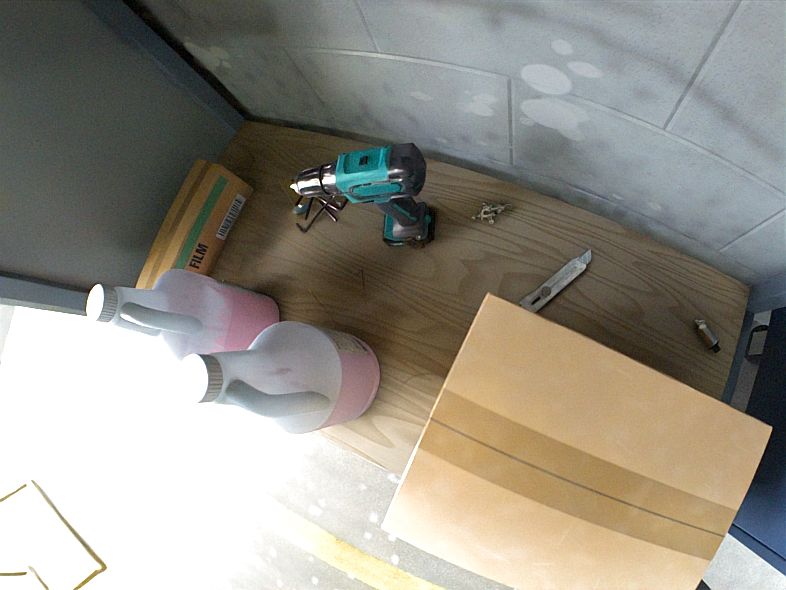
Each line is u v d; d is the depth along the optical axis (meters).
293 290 0.531
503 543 0.283
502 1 0.242
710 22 0.192
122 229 0.428
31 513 0.636
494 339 0.303
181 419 0.697
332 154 0.559
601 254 0.538
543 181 0.565
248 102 0.546
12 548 0.610
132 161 0.396
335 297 0.530
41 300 0.293
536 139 0.455
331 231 0.542
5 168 0.204
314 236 0.541
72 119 0.266
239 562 0.658
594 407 0.297
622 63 0.273
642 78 0.281
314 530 0.675
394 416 0.511
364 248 0.538
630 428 0.295
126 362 0.711
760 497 0.428
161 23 0.307
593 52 0.273
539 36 0.274
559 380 0.299
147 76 0.346
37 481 0.653
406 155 0.338
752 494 0.448
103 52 0.260
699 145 0.337
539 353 0.302
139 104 0.359
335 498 0.685
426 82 0.395
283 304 0.528
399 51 0.343
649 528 0.285
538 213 0.545
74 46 0.220
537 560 0.282
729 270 0.577
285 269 0.535
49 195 0.276
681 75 0.257
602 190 0.521
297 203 0.471
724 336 0.525
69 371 0.705
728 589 0.660
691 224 0.501
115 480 0.670
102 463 0.674
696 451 0.292
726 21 0.184
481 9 0.257
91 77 0.263
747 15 0.170
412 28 0.300
